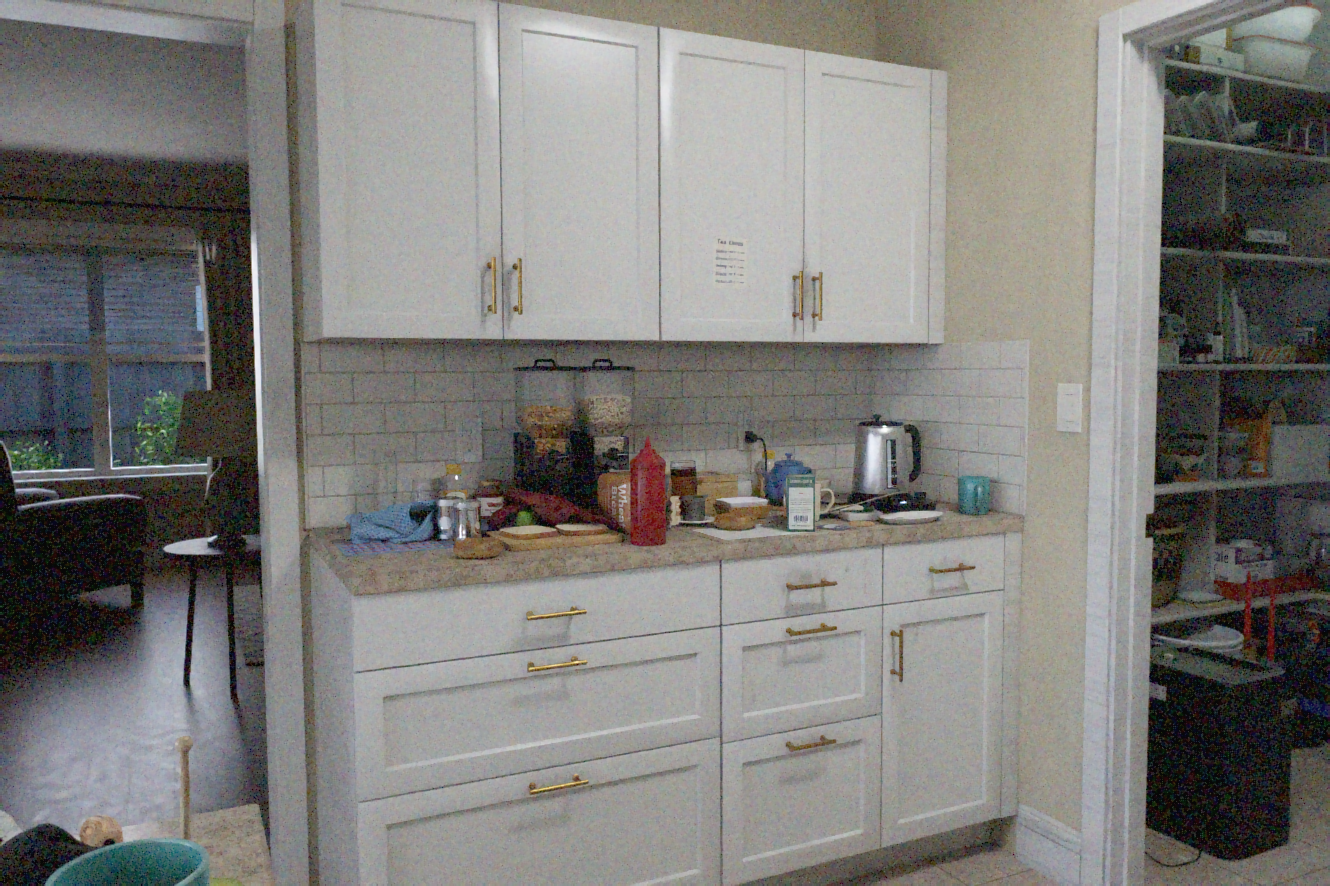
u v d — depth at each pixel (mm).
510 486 2436
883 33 3097
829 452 3138
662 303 2509
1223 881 2572
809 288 2693
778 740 2364
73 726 3761
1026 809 2668
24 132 5710
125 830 846
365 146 2192
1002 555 2634
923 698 2556
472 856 2068
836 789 2454
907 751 2543
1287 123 3976
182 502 6976
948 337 2884
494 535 2280
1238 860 2681
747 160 2599
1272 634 3444
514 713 2090
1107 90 2355
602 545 2234
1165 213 3630
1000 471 2710
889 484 2786
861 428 2808
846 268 2750
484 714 2062
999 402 2707
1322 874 2605
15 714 3899
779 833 2390
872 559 2452
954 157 2838
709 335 2571
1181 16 2197
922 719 2559
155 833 840
